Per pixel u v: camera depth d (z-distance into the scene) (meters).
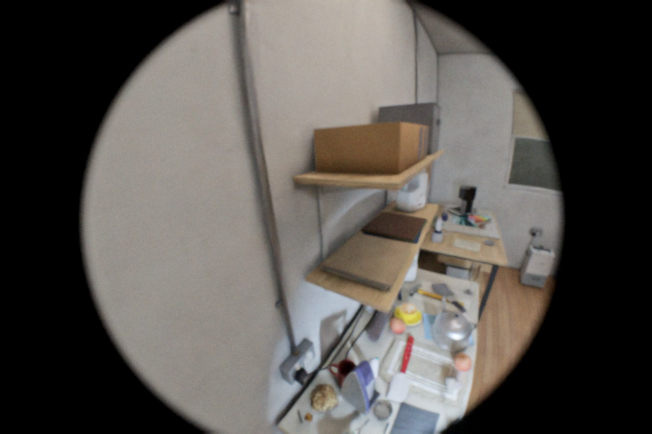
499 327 1.893
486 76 2.184
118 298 0.291
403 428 0.628
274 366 0.663
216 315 0.458
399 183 0.425
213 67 0.359
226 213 0.444
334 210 0.823
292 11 0.476
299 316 0.739
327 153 0.578
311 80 0.590
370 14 0.817
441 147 2.804
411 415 0.668
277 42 0.464
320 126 0.663
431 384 0.772
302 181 0.560
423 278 1.431
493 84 2.174
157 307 0.348
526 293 2.245
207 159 0.389
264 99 0.471
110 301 0.279
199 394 0.435
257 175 0.494
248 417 0.587
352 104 0.807
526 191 2.394
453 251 1.790
